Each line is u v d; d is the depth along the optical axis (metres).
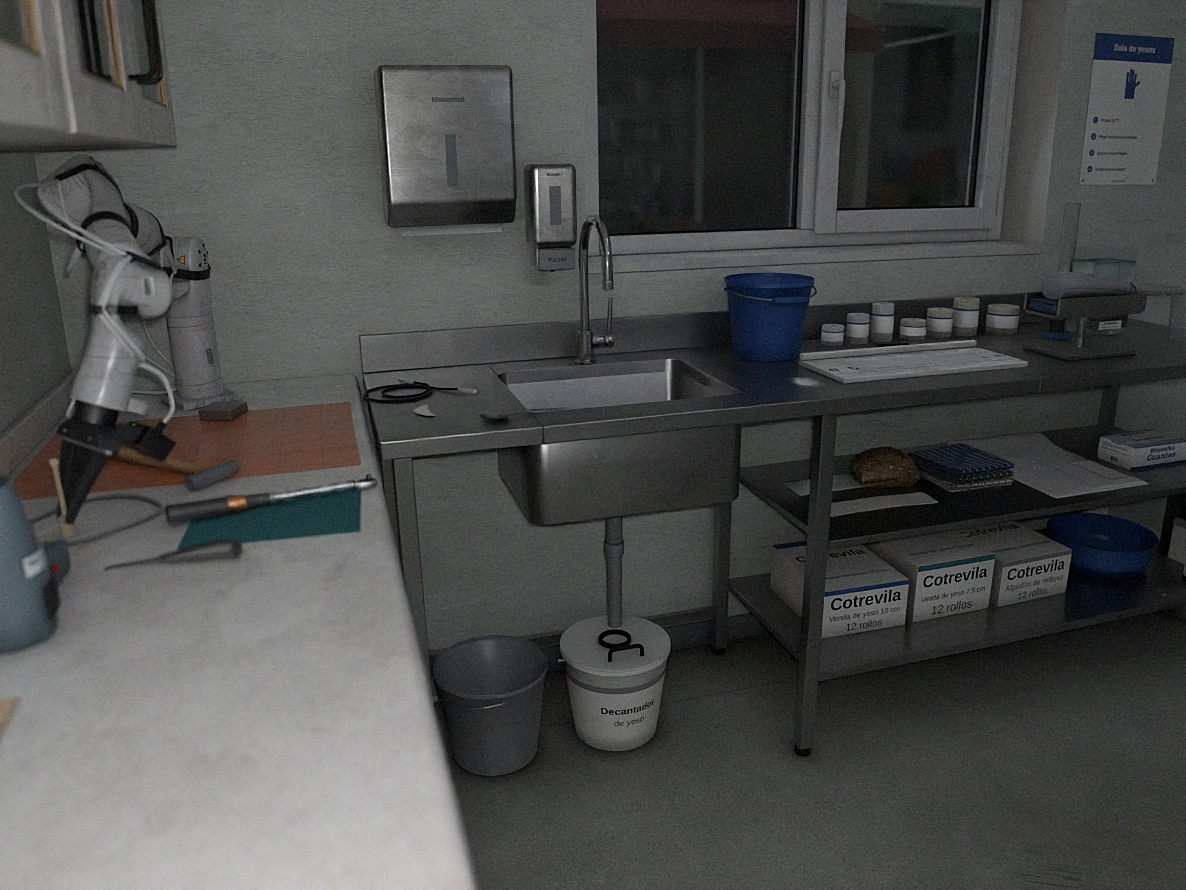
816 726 2.289
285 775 0.738
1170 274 2.811
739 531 2.614
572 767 2.152
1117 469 2.435
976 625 2.311
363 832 0.673
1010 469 2.442
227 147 1.950
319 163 2.014
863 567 2.355
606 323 2.294
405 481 1.690
